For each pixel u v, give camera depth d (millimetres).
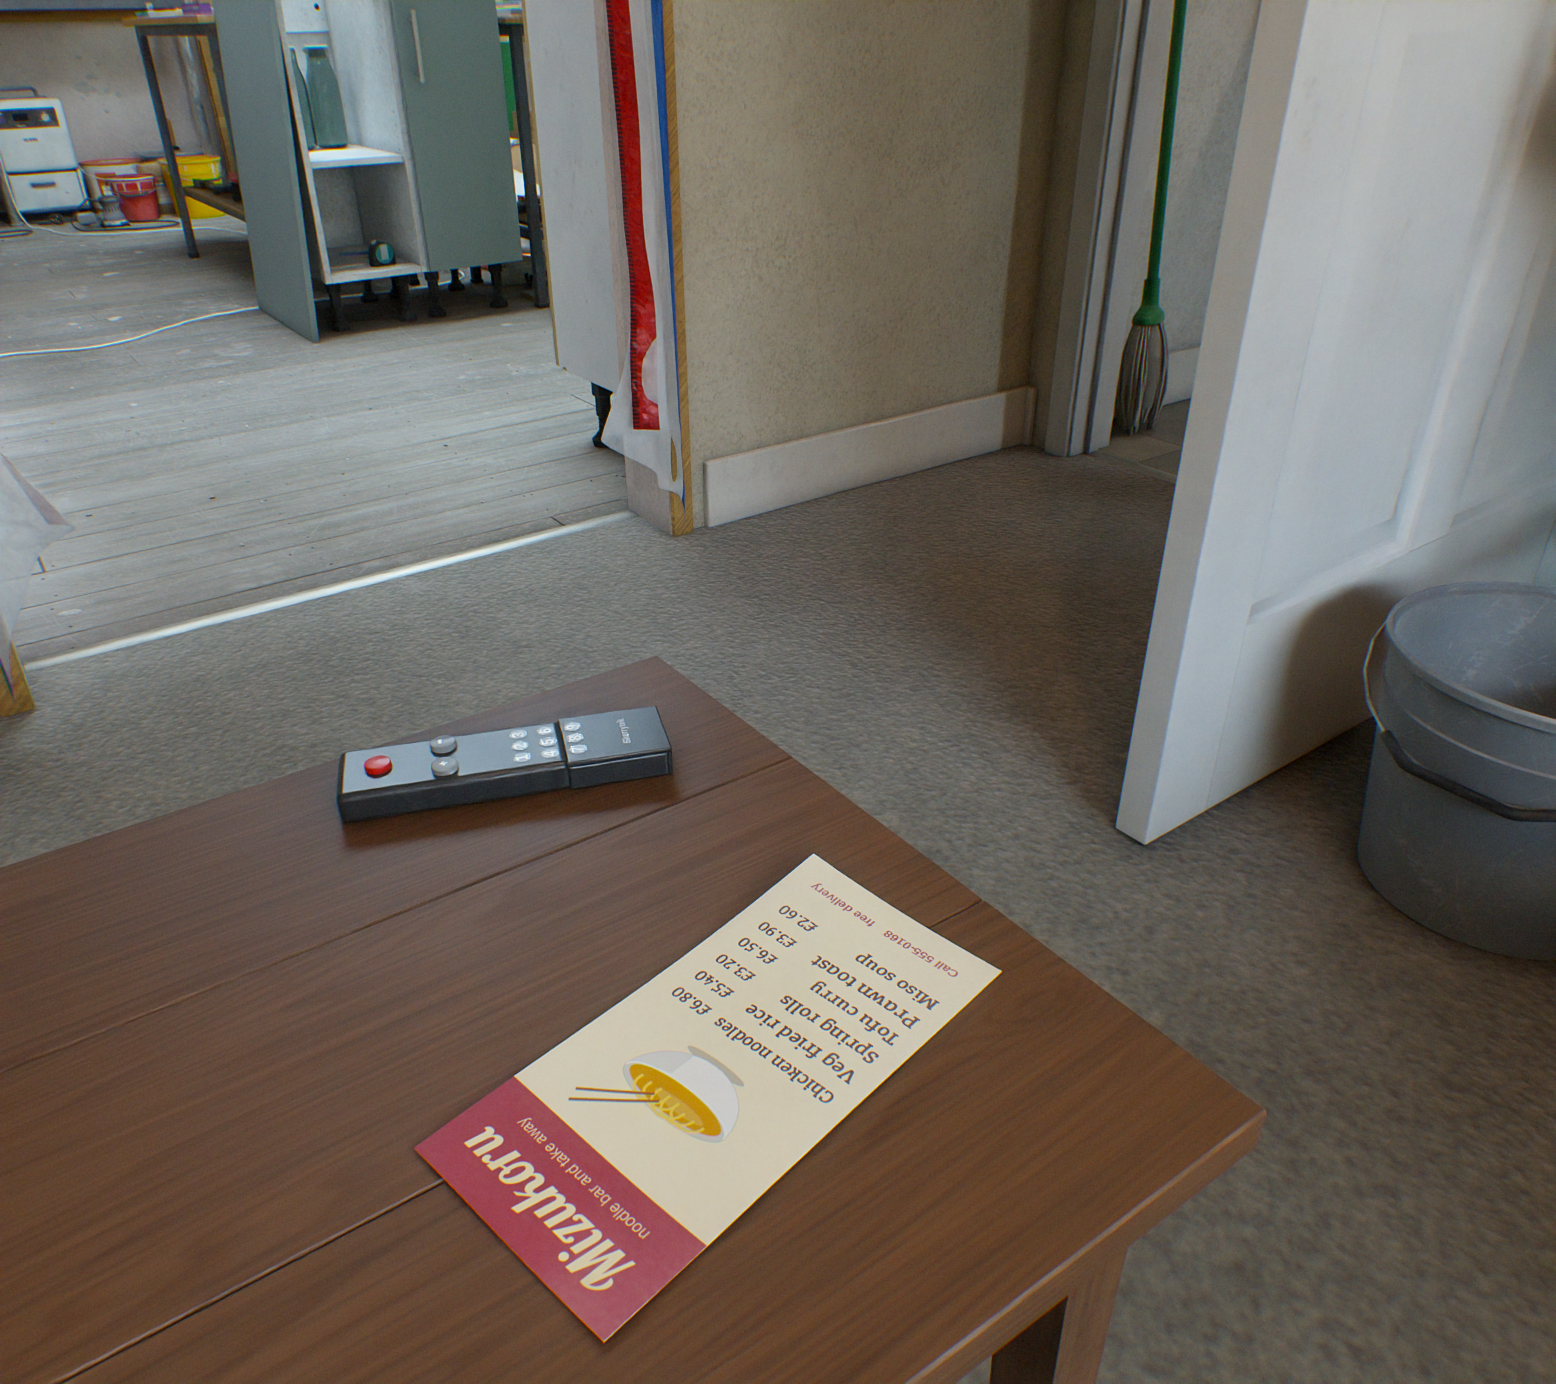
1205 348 1020
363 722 1519
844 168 1953
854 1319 347
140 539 2077
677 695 669
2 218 5662
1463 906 1106
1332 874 1221
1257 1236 862
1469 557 1455
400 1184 390
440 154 3326
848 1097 416
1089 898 1194
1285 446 1098
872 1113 412
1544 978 1086
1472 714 1020
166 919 507
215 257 4623
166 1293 357
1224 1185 900
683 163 1786
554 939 493
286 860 542
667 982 468
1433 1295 821
